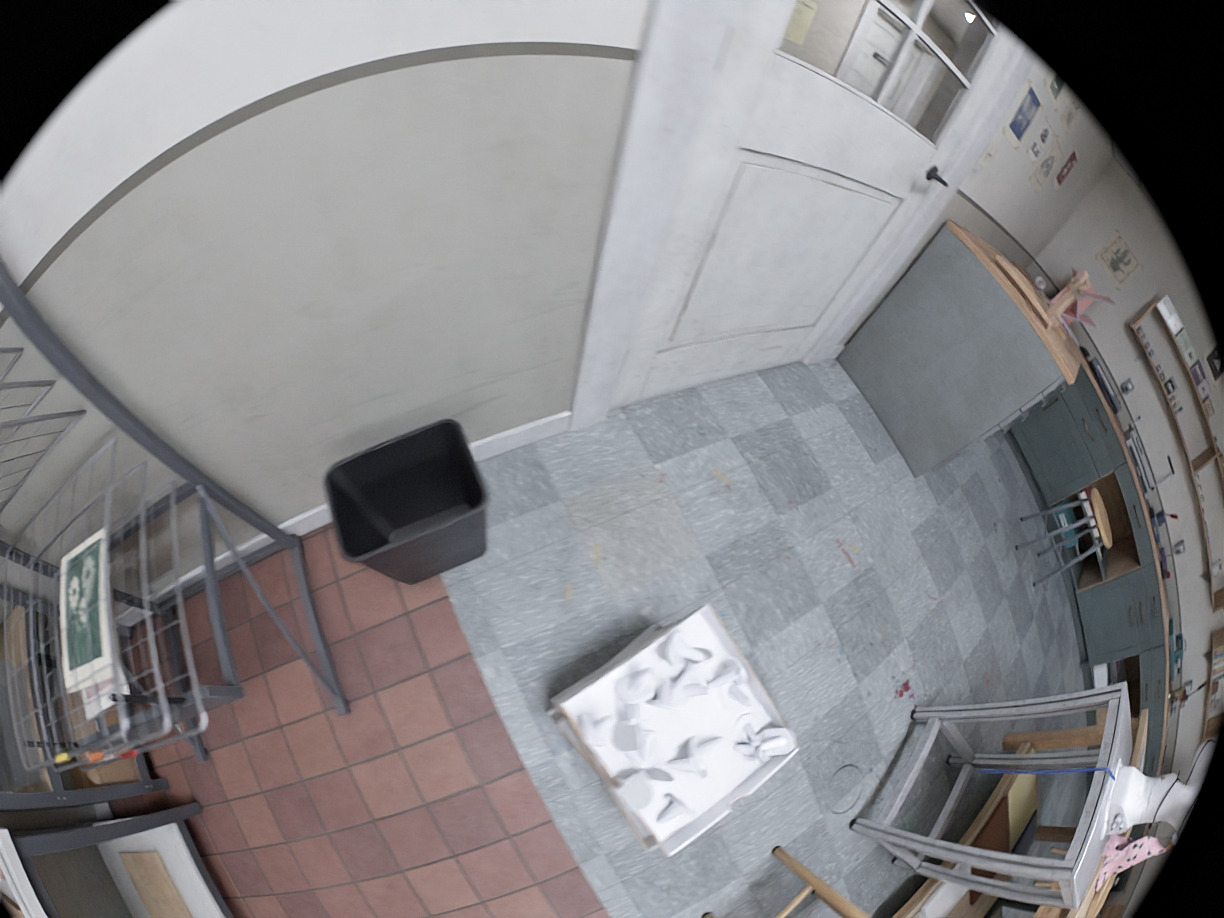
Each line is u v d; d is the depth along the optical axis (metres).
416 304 0.595
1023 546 1.318
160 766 0.735
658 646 0.819
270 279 0.403
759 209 0.637
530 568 1.081
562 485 1.163
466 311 0.662
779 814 0.926
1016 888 0.332
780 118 0.402
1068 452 1.165
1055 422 1.203
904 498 1.320
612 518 1.148
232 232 0.302
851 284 1.008
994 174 0.437
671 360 1.114
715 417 1.303
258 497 0.808
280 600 0.972
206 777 0.767
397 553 0.755
